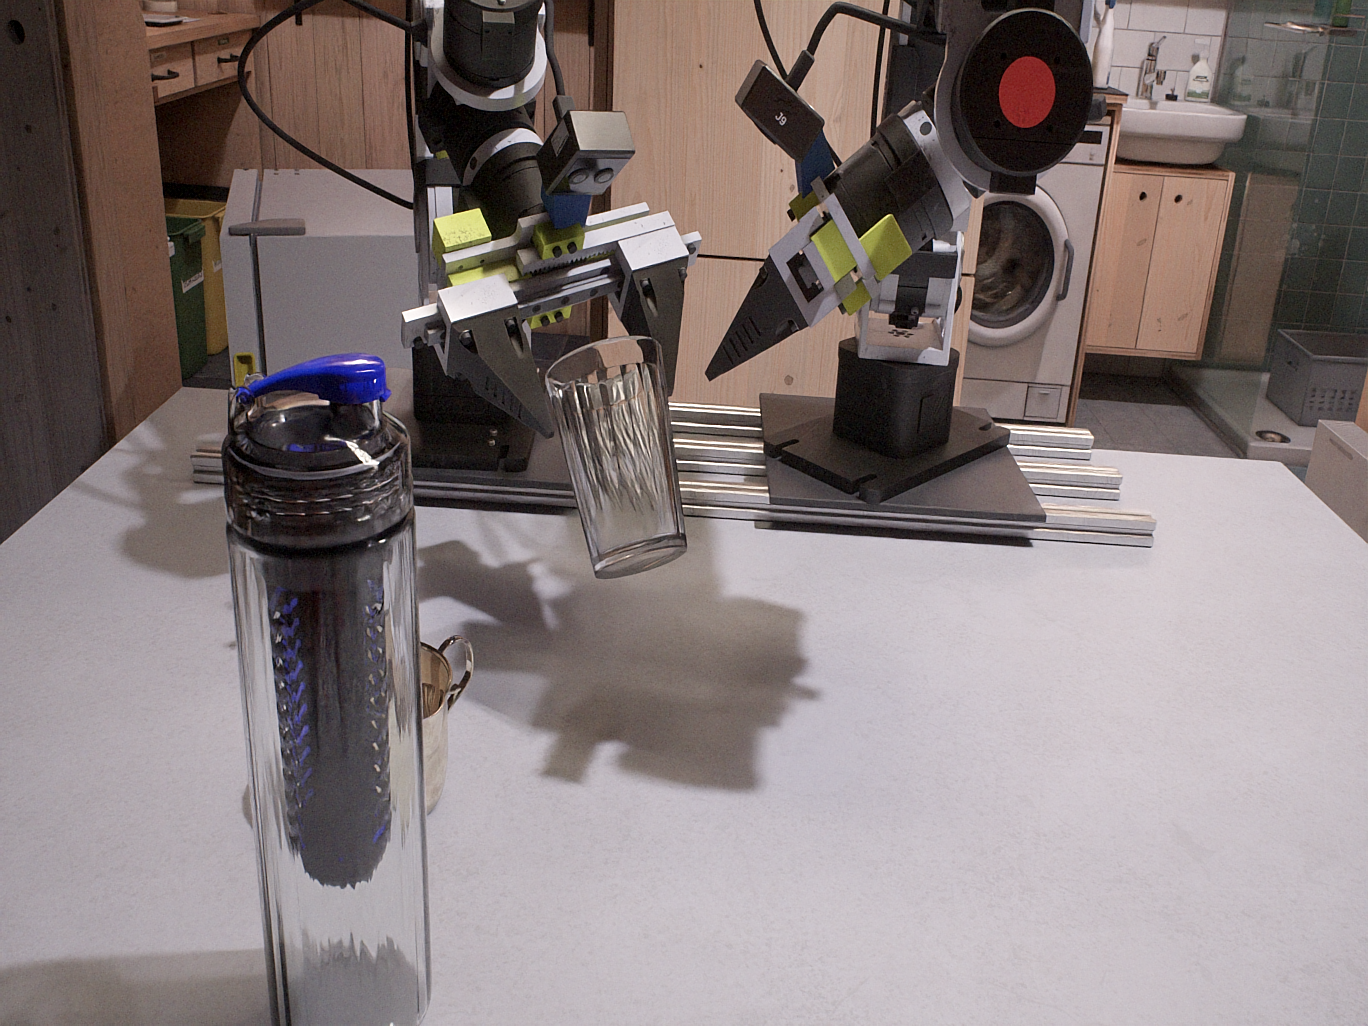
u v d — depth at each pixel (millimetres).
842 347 1010
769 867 610
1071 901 602
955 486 980
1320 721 761
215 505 932
